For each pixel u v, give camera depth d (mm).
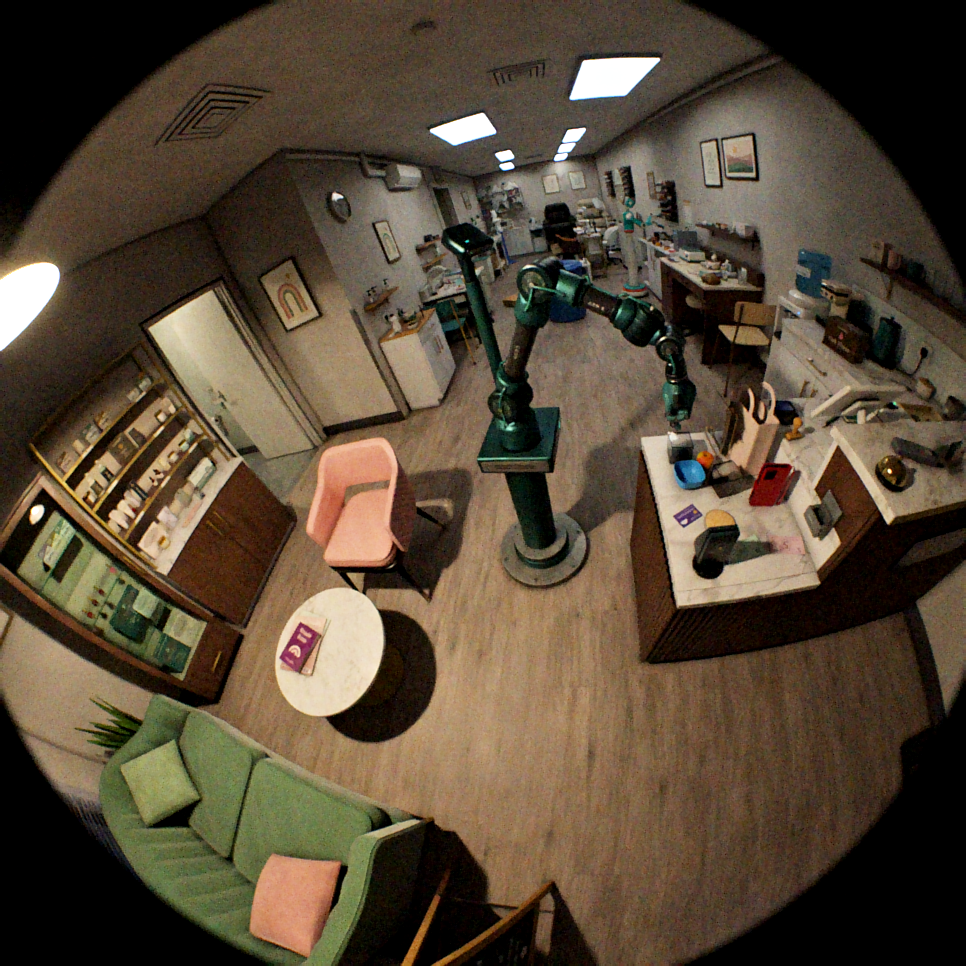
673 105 1762
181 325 2314
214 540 1794
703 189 2185
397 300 3144
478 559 1898
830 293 962
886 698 572
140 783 605
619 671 1257
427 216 3970
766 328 2040
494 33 717
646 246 3915
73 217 483
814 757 627
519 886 691
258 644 1836
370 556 1518
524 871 739
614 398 2572
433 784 1094
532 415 1178
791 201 1122
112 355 1264
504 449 1241
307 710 1072
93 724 802
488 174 6876
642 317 640
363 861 517
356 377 2936
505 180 6958
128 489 1436
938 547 382
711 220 2318
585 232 4716
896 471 340
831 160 604
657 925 402
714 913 347
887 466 361
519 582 1709
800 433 742
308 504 2750
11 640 480
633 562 1458
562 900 606
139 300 1382
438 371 3104
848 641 857
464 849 853
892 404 535
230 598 1844
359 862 516
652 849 671
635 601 1457
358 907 395
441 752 1198
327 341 2670
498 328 4334
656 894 515
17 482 678
